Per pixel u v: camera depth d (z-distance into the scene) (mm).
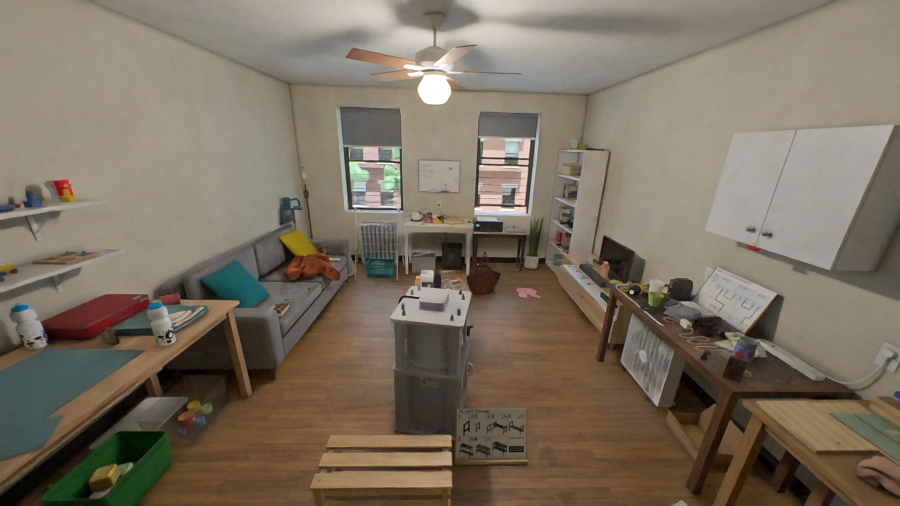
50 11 1666
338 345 2876
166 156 2371
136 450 1760
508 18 1905
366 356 2738
